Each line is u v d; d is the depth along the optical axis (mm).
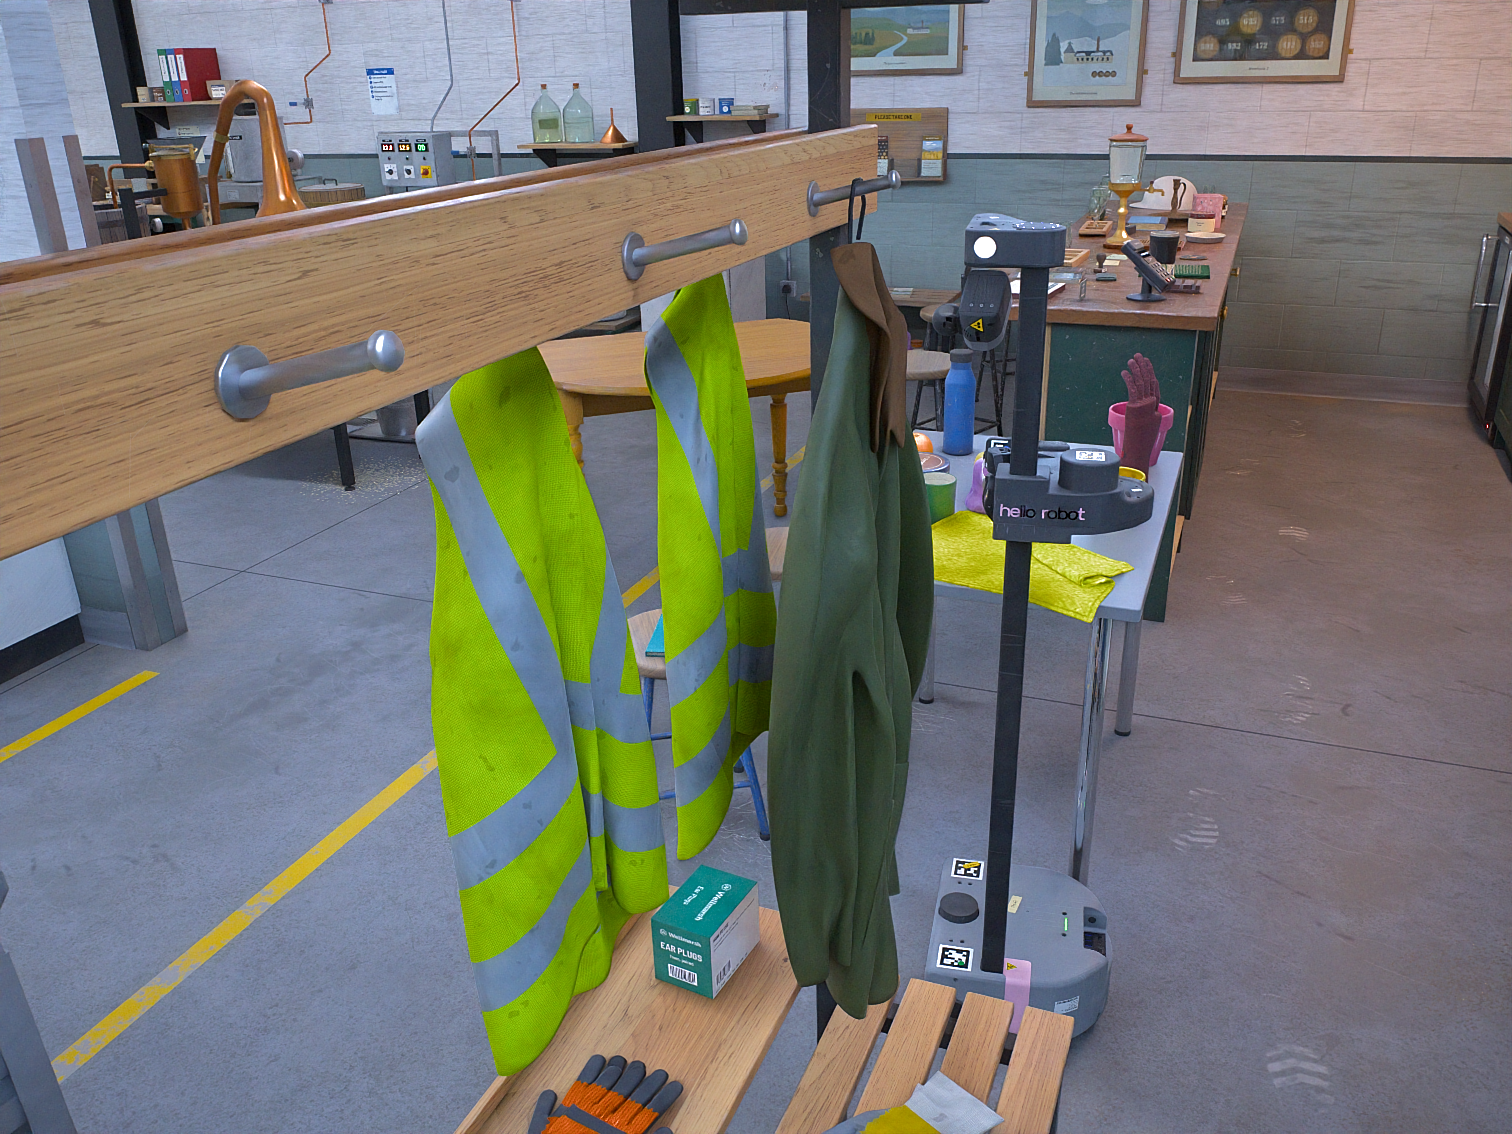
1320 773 2937
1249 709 3231
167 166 5142
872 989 1429
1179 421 3496
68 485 447
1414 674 3384
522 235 701
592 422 5994
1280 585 3969
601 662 1058
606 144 6747
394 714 3331
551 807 982
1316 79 5581
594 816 1072
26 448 429
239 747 3188
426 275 625
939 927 2217
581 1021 1552
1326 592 3908
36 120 3172
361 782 3016
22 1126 1876
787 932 1329
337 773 3058
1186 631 3675
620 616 1054
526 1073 1473
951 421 2882
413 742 3190
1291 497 4740
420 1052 2179
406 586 4155
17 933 2507
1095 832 2742
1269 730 3129
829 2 1196
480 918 972
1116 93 5933
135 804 2948
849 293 1110
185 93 7697
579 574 987
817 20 1207
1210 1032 2171
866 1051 1573
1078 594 2141
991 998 1654
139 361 469
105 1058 2179
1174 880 2575
